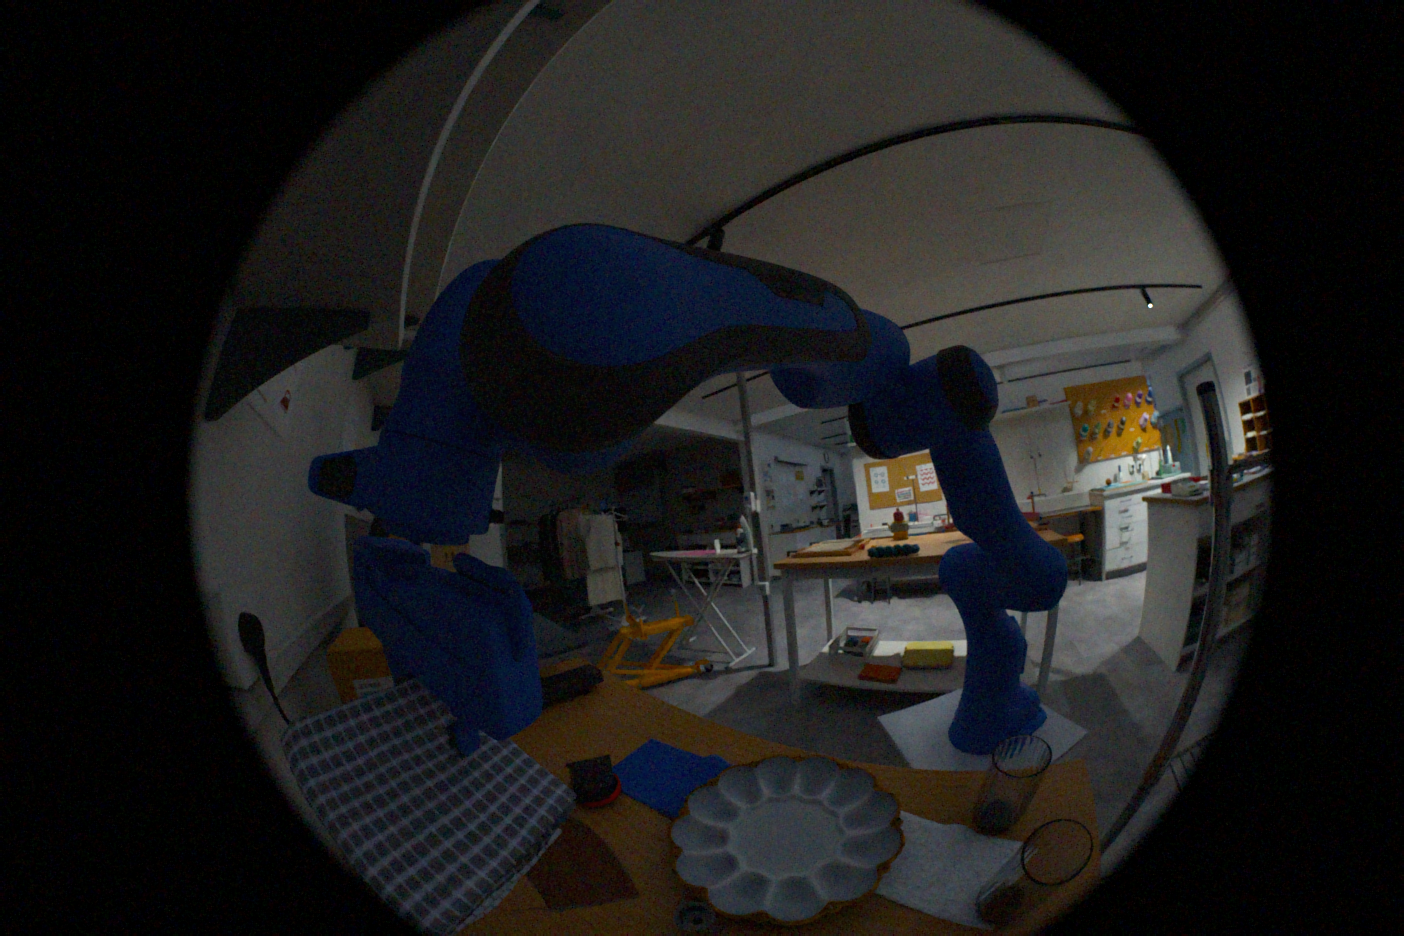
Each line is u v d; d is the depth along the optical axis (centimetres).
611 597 337.7
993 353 262.5
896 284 175.0
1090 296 123.3
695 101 57.0
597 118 56.3
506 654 11.3
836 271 166.1
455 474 13.0
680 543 560.2
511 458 506.9
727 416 458.9
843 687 165.5
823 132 71.2
